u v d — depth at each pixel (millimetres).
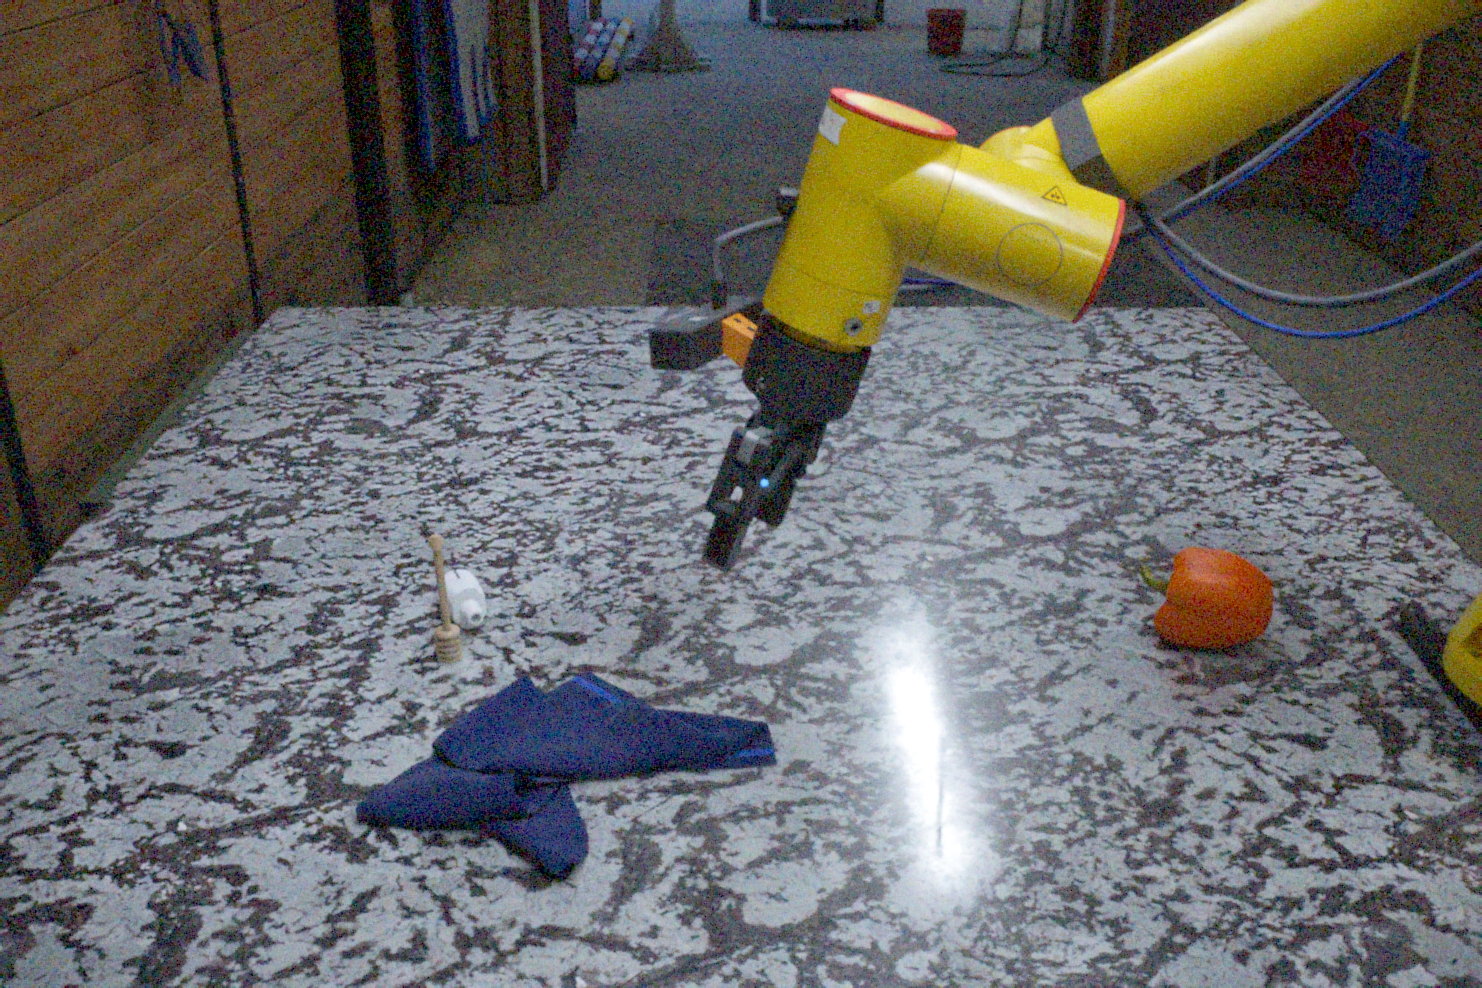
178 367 2606
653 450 1402
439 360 1638
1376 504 1300
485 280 4456
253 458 1376
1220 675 1030
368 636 1071
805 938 780
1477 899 809
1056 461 1385
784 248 808
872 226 773
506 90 5167
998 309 1833
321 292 3575
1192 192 5677
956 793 900
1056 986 747
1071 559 1196
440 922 789
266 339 1703
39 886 810
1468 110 4212
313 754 932
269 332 1727
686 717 959
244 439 1419
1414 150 4430
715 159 6165
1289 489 1329
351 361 1633
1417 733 963
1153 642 1072
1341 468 1375
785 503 935
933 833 864
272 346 1679
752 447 807
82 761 922
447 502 1289
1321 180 5078
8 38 1954
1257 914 798
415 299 4268
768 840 857
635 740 922
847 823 872
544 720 959
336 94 3707
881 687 1013
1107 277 4545
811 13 10330
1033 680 1023
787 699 998
